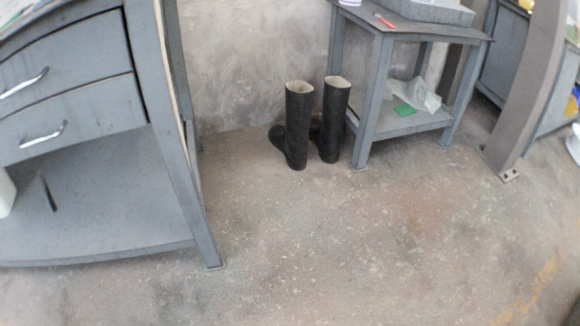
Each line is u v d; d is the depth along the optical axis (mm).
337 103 1039
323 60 1305
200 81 1188
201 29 1037
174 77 1036
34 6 323
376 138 1144
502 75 1389
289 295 830
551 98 1011
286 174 1204
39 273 749
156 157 1001
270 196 1119
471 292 789
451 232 985
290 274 884
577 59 904
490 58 1447
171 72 1114
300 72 1314
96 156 997
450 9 896
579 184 1131
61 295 714
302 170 1222
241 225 1018
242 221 1031
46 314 631
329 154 1215
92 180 904
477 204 1080
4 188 714
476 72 1057
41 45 311
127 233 760
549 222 960
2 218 704
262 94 1332
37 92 357
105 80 408
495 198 1100
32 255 634
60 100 390
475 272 845
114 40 371
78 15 316
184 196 637
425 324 730
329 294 832
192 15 985
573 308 539
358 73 1412
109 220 787
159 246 749
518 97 987
